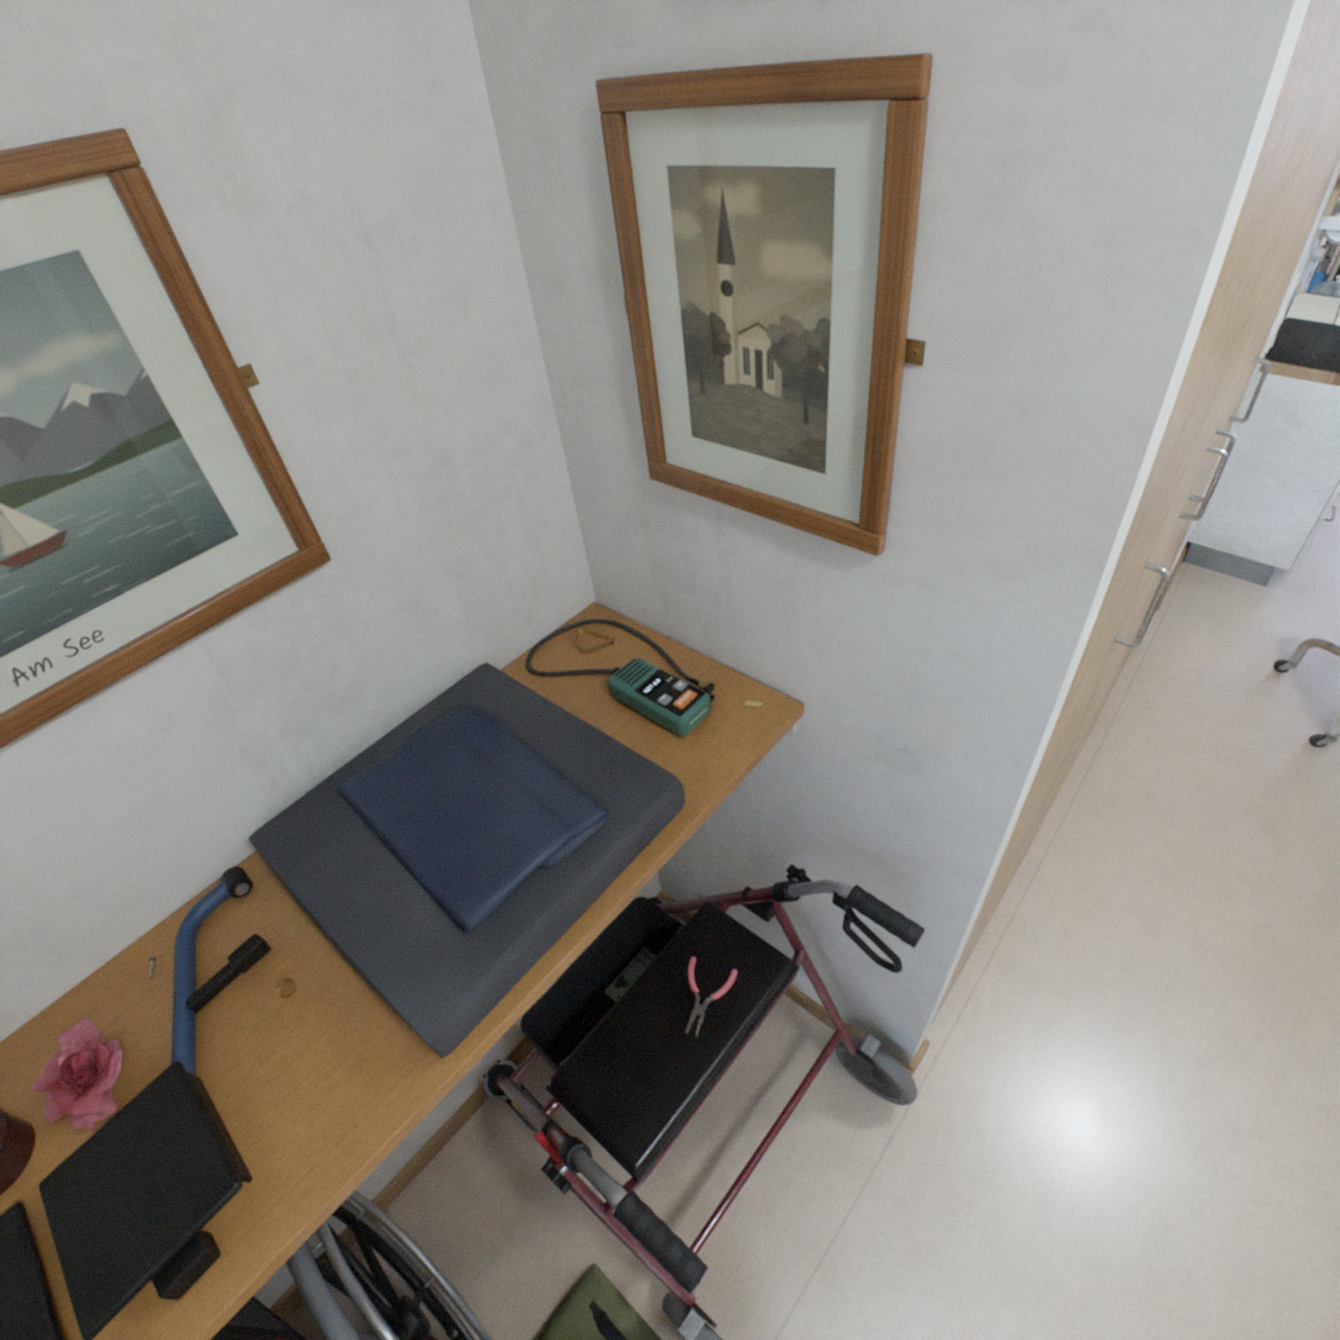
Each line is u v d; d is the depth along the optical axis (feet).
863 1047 4.749
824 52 1.726
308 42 2.022
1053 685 2.391
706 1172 4.842
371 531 2.856
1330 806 6.482
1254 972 5.449
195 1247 1.845
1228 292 2.064
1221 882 6.049
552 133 2.418
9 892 2.280
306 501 2.599
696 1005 3.768
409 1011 2.224
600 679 3.602
